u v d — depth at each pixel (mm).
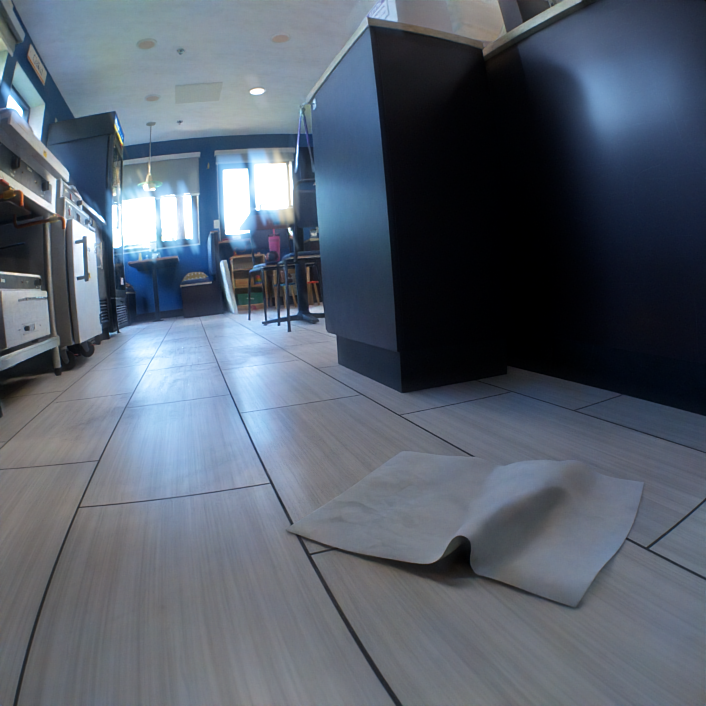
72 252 1712
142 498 564
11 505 499
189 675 254
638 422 689
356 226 1156
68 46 2309
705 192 577
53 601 313
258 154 5736
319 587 377
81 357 2235
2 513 471
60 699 194
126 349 2417
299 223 2504
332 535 462
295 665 274
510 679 236
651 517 397
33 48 2034
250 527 493
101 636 281
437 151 995
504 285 1105
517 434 723
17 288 1214
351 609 342
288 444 770
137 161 5124
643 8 533
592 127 803
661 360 753
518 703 211
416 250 1008
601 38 678
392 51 920
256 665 273
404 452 681
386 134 946
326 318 1505
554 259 1021
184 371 1554
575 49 762
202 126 5042
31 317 1293
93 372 1680
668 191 662
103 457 720
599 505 444
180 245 5684
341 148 1182
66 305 1732
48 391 1337
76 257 1771
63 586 341
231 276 5491
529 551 387
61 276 1704
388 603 347
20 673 204
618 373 873
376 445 739
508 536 398
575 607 296
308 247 5952
